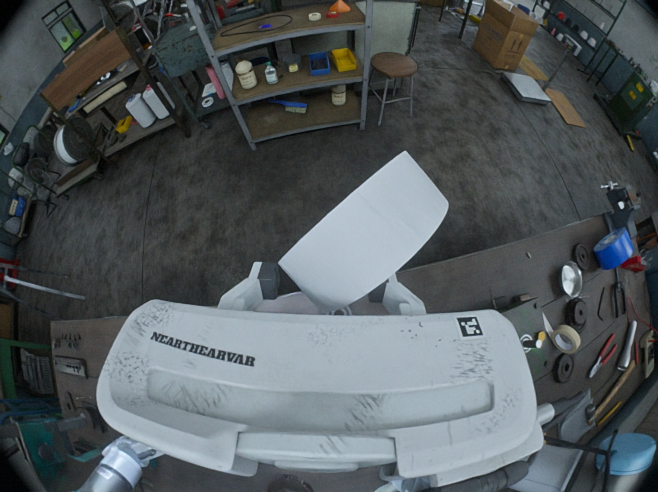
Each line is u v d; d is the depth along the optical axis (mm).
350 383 86
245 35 911
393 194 123
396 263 122
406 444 65
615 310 410
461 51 2093
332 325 108
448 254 1382
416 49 2069
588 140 1699
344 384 85
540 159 1593
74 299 1356
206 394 78
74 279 1414
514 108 1785
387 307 149
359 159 1602
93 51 720
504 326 104
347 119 1571
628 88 1263
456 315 112
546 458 129
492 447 59
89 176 1565
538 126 1719
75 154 1371
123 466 169
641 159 1668
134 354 82
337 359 94
